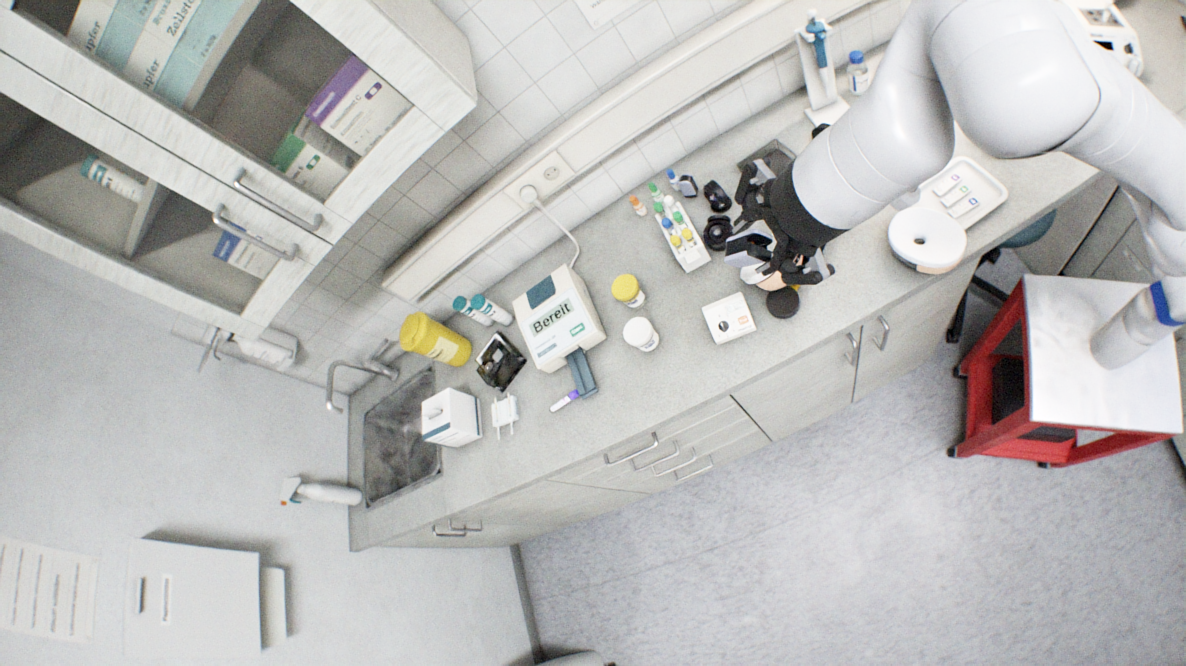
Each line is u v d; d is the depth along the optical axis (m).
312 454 1.272
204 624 0.654
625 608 1.539
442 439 1.015
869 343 0.838
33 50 0.182
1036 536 0.859
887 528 1.155
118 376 0.793
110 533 0.625
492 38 0.669
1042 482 0.902
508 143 0.871
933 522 1.076
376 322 1.233
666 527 1.583
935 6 0.126
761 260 0.444
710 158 0.965
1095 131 0.109
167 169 0.385
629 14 0.683
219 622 0.686
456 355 1.147
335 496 1.175
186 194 0.424
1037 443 0.823
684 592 1.446
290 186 0.481
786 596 1.252
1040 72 0.094
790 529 1.334
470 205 0.935
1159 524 0.588
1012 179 0.549
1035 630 0.750
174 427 0.895
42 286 0.640
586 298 0.964
